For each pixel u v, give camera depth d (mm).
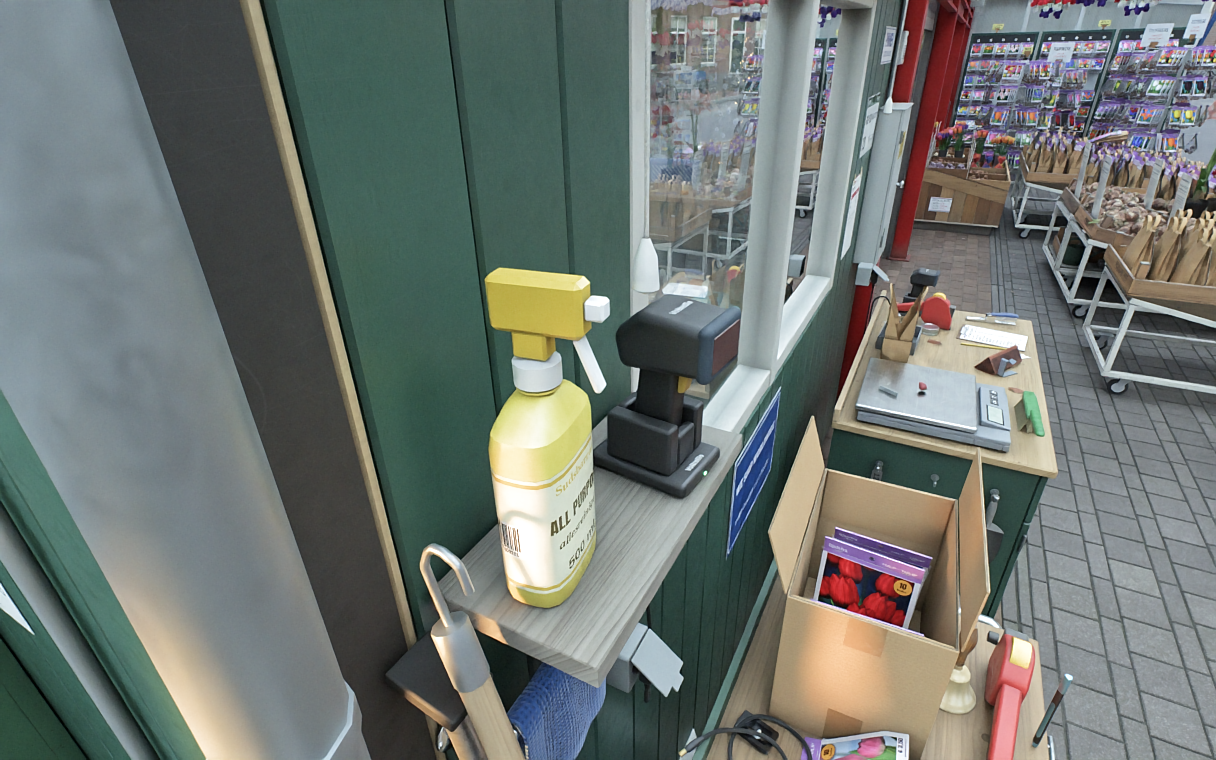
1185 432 3256
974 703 989
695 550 1281
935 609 995
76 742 1184
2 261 181
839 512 1136
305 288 350
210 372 232
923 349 2249
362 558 434
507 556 468
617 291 705
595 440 693
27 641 916
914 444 1742
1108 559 2471
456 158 435
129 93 197
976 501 892
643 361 562
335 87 341
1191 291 3229
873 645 826
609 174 633
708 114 11141
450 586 507
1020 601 2292
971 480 963
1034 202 8028
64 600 655
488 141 461
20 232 179
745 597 1992
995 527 1708
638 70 643
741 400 1476
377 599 456
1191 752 1795
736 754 932
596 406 719
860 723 898
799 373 2031
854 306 3127
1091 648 2110
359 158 364
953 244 6401
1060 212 6890
